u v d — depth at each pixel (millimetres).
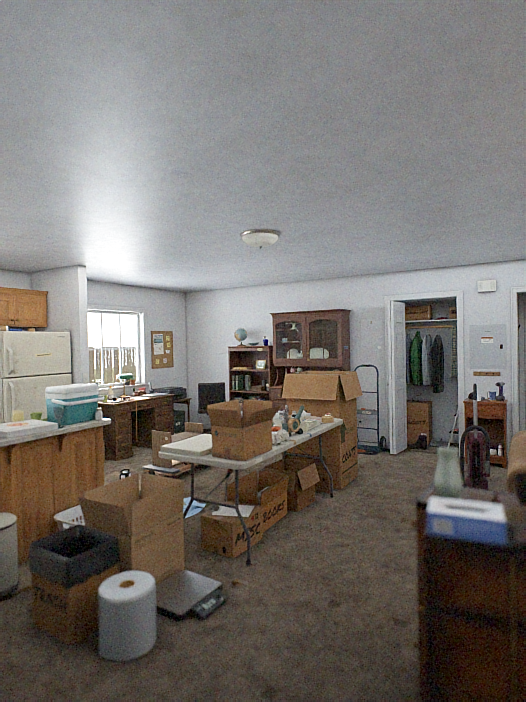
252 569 2997
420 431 6372
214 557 3171
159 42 1364
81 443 3562
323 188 2703
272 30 1322
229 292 7511
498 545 1433
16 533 2842
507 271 5416
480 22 1307
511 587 1420
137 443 6685
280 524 3713
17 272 5376
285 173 2449
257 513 3390
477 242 4334
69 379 5089
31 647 2261
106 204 2920
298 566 3016
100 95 1646
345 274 6253
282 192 2760
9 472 3066
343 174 2482
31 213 3081
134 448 6552
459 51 1438
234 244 4191
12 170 2326
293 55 1440
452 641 1494
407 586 2748
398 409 5903
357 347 6398
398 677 2007
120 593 2192
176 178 2488
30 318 5177
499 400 5279
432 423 6598
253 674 2047
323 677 2024
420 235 3989
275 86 1612
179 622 2438
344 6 1233
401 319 6013
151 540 2712
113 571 2473
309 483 4055
